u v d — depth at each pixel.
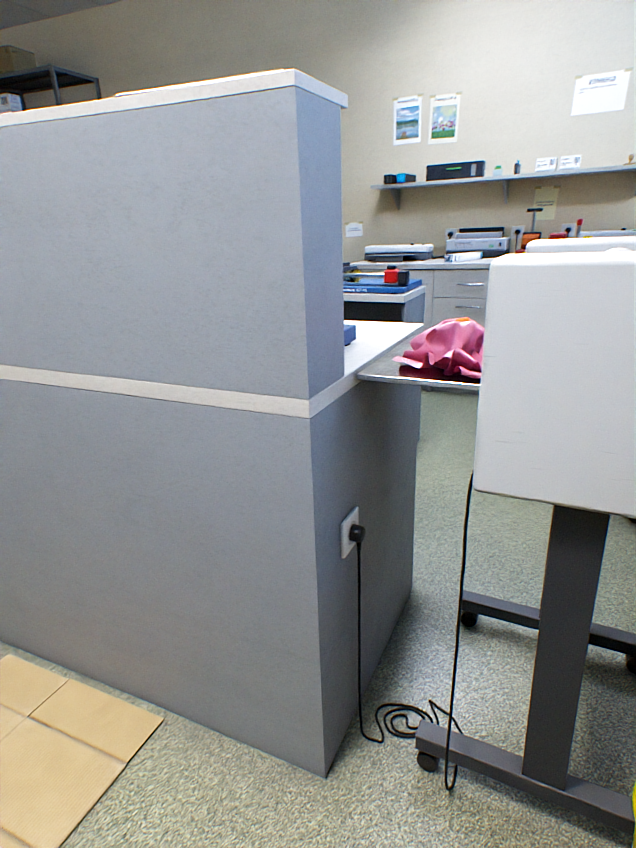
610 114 3.485
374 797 1.182
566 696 1.009
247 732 1.290
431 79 3.837
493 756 1.154
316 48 4.093
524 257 0.763
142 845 1.113
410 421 1.531
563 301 0.750
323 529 1.033
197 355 0.970
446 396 3.795
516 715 1.360
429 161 4.015
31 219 1.029
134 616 1.330
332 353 0.968
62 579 1.412
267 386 0.927
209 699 1.312
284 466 0.971
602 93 3.466
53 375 1.155
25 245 1.059
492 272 0.778
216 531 1.105
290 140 0.767
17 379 1.211
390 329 1.463
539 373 0.796
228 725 1.314
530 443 0.836
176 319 0.963
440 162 3.986
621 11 3.310
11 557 1.481
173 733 1.345
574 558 0.911
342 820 1.140
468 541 2.083
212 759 1.277
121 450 1.145
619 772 1.223
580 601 0.933
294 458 0.955
